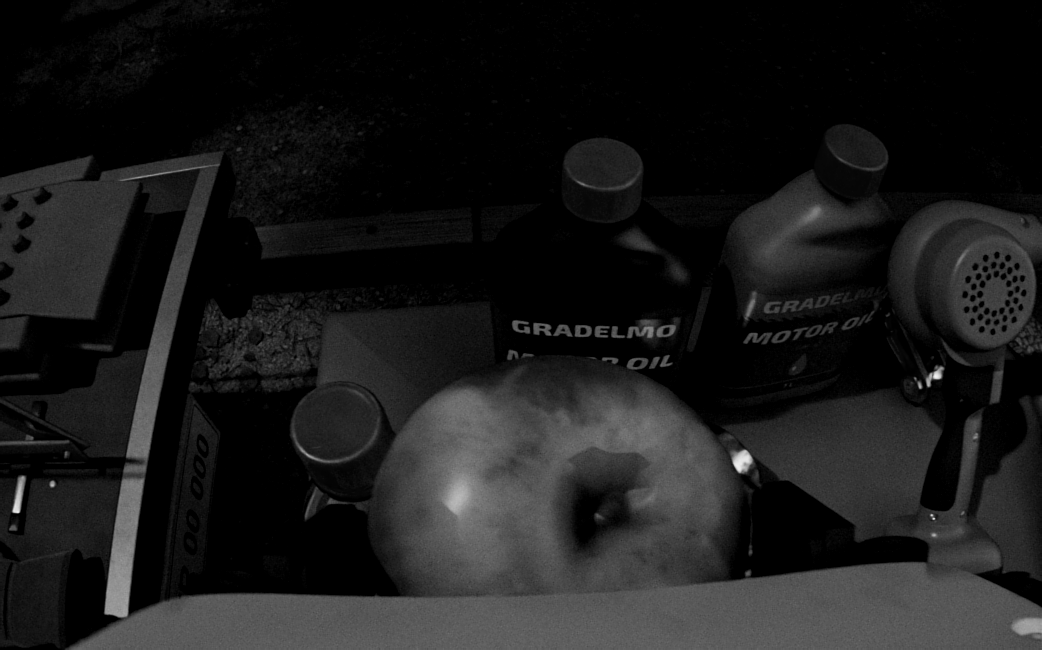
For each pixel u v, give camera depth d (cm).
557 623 6.2
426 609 7.0
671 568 11.5
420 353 55.2
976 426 35.7
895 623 5.0
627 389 13.0
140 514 61.2
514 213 151.0
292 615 6.7
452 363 54.6
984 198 151.1
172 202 85.7
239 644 5.7
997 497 44.9
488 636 5.9
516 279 38.2
